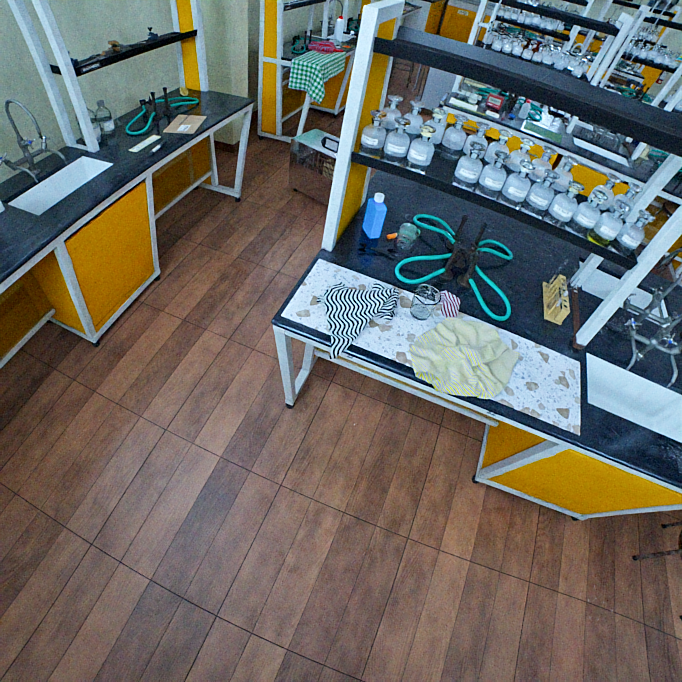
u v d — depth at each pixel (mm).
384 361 1157
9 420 1678
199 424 1823
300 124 3280
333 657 1325
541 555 1632
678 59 3583
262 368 2048
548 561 1617
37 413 1723
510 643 1403
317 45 3048
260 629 1355
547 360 1240
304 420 1907
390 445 1884
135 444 1718
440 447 1907
